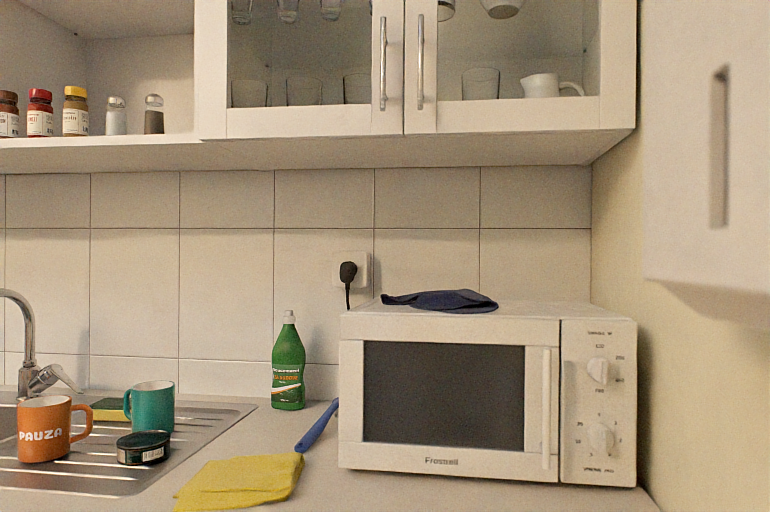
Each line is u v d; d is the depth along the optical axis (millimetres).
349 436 796
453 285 1180
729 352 542
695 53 351
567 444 750
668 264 394
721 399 558
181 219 1274
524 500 727
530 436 757
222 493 720
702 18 341
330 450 908
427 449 779
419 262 1191
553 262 1148
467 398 780
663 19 409
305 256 1230
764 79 269
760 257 272
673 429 685
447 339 774
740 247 291
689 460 636
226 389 1259
